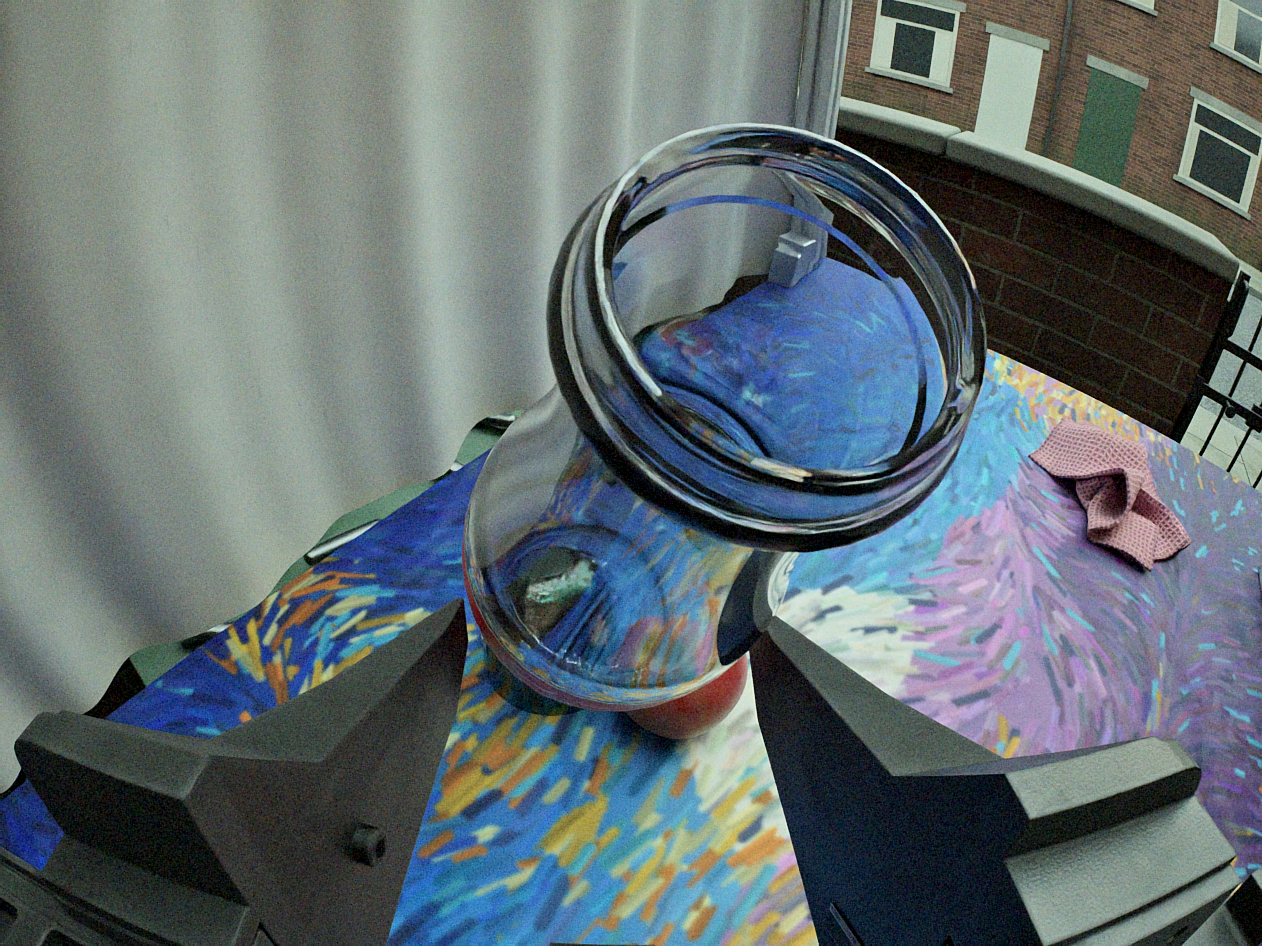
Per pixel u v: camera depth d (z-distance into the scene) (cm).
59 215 19.3
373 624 38.0
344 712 7.8
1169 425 109.1
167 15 19.2
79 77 16.7
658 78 52.8
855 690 8.9
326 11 26.2
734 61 57.3
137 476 28.2
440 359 45.0
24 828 21.5
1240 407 97.1
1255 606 40.1
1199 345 97.1
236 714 31.6
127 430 26.8
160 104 21.4
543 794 30.5
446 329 45.5
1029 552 45.7
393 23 29.0
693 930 25.1
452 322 46.6
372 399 42.4
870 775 7.3
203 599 34.7
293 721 7.3
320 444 41.0
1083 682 35.8
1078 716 33.7
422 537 44.1
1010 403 63.5
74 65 16.2
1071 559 45.1
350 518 78.0
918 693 35.9
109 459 26.5
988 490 51.5
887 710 8.3
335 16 26.8
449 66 35.9
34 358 21.4
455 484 48.6
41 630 25.3
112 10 16.2
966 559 44.9
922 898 5.8
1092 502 48.7
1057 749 32.0
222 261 28.9
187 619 34.4
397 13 28.8
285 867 5.6
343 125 31.1
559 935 24.6
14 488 23.1
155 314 25.7
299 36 26.1
